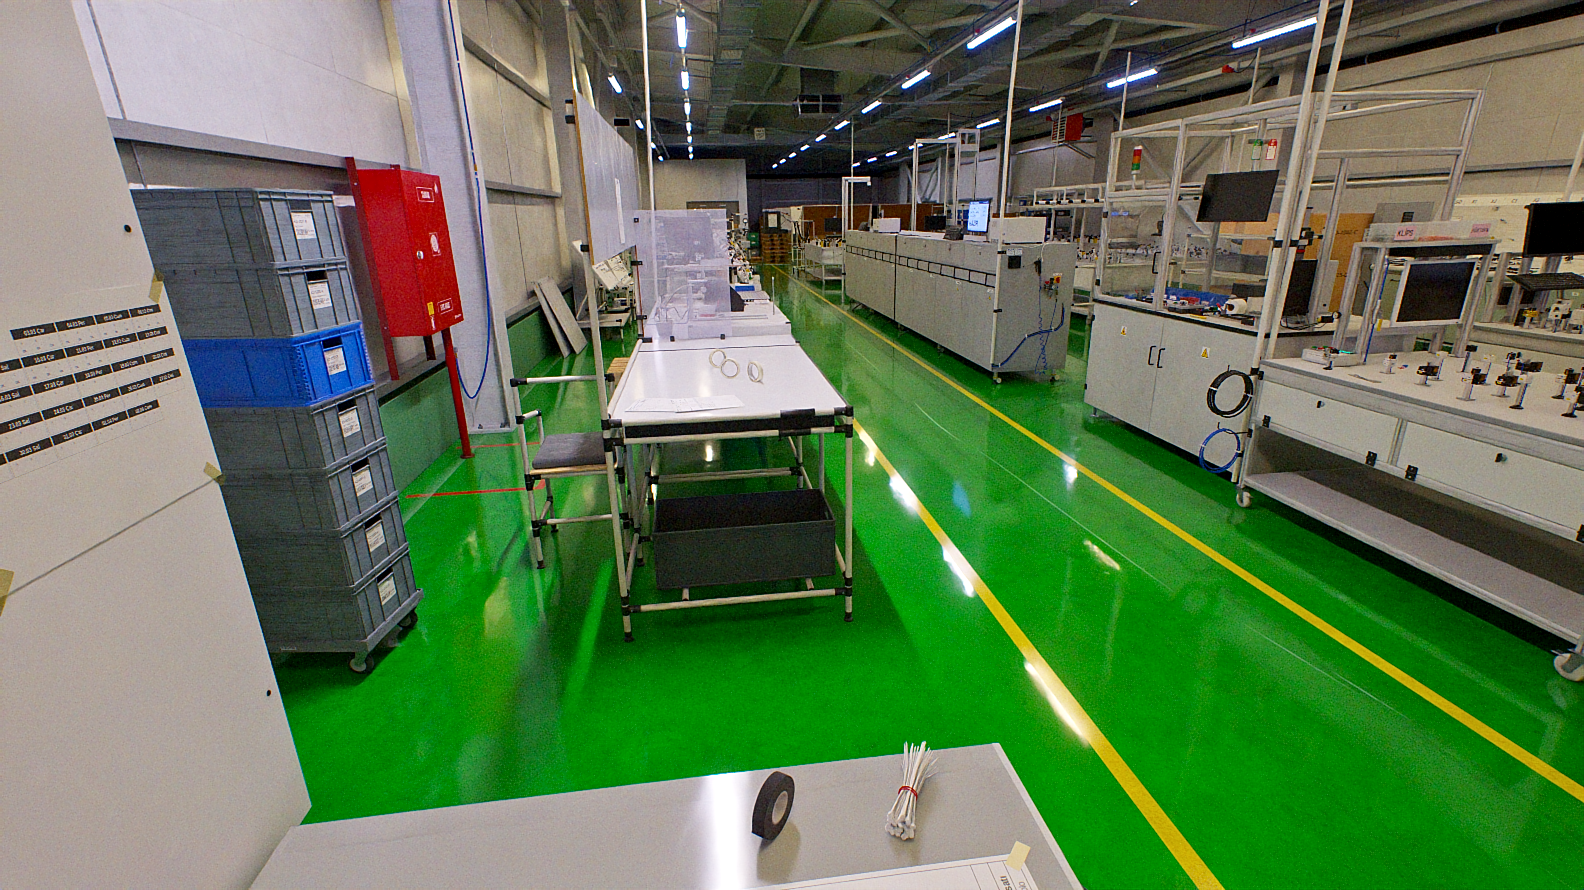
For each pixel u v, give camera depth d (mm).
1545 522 2755
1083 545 3858
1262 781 2272
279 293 2409
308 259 2538
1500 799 2198
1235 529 4013
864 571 3628
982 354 7515
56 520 709
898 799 991
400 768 2399
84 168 770
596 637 3111
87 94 781
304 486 2625
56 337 722
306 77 4205
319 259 2587
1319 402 3679
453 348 5808
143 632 806
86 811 726
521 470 5189
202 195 2314
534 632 3159
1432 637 3000
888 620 3190
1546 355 4469
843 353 9218
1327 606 3238
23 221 698
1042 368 7393
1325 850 2032
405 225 4406
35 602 685
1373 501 3845
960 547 3864
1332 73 3684
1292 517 4151
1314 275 4153
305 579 2747
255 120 3687
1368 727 2497
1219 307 4836
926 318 9311
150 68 3004
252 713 980
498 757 2435
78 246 755
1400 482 4093
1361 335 3867
